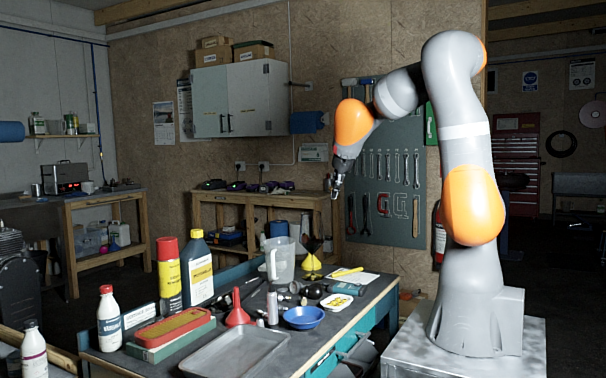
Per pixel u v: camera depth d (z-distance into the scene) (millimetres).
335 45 3100
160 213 4325
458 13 2637
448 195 1059
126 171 4537
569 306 3226
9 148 3708
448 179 1067
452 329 1096
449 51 1009
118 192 4001
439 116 1089
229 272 1527
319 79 3201
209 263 1328
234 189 3421
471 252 1139
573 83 5932
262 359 930
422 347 1121
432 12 2718
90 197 3761
